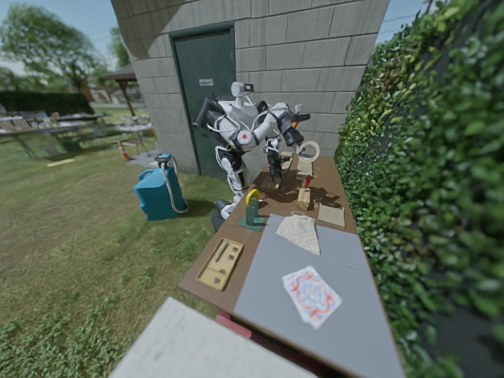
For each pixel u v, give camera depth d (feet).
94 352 2.914
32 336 3.141
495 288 0.956
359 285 1.849
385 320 1.556
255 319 1.561
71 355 2.904
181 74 6.595
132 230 5.648
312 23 4.354
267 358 1.333
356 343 1.409
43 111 26.745
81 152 14.100
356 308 1.645
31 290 3.925
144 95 7.848
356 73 4.575
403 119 2.471
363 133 3.717
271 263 2.095
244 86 2.678
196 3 5.068
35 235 5.577
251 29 4.914
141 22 6.016
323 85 5.008
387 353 1.354
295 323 1.534
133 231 5.755
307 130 5.923
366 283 1.869
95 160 12.401
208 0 4.915
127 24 6.254
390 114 2.905
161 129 8.687
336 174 4.614
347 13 4.029
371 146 3.412
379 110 3.202
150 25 5.951
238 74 5.746
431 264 1.511
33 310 3.574
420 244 1.651
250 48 5.196
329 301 1.695
